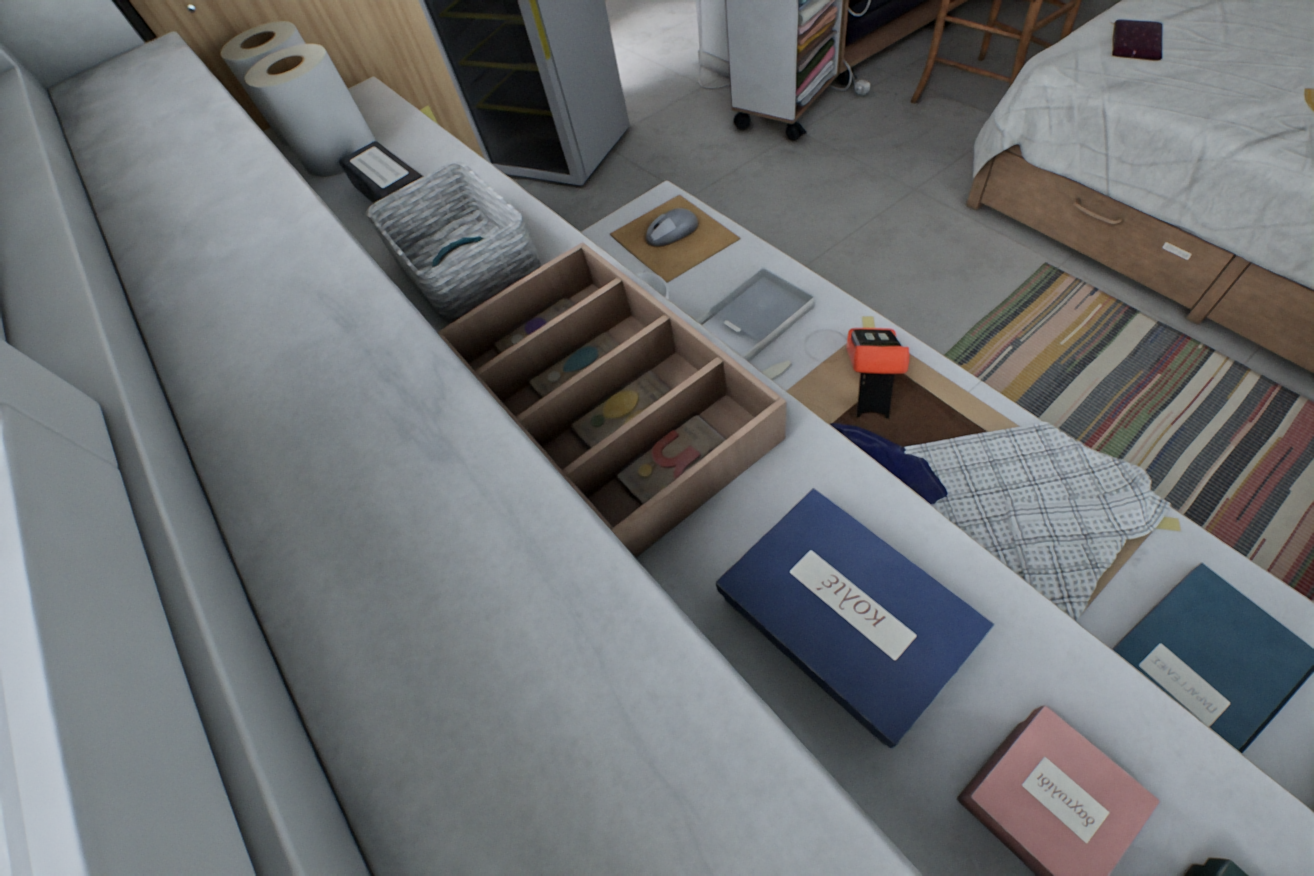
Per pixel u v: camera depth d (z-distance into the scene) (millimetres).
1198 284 1733
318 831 169
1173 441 1614
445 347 283
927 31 2857
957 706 329
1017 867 288
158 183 399
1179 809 291
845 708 332
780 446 427
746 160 2474
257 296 320
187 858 135
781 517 400
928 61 2419
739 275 1085
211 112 444
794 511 366
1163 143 1591
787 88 2318
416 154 683
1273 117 1523
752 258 1104
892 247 2119
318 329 300
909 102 2564
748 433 385
